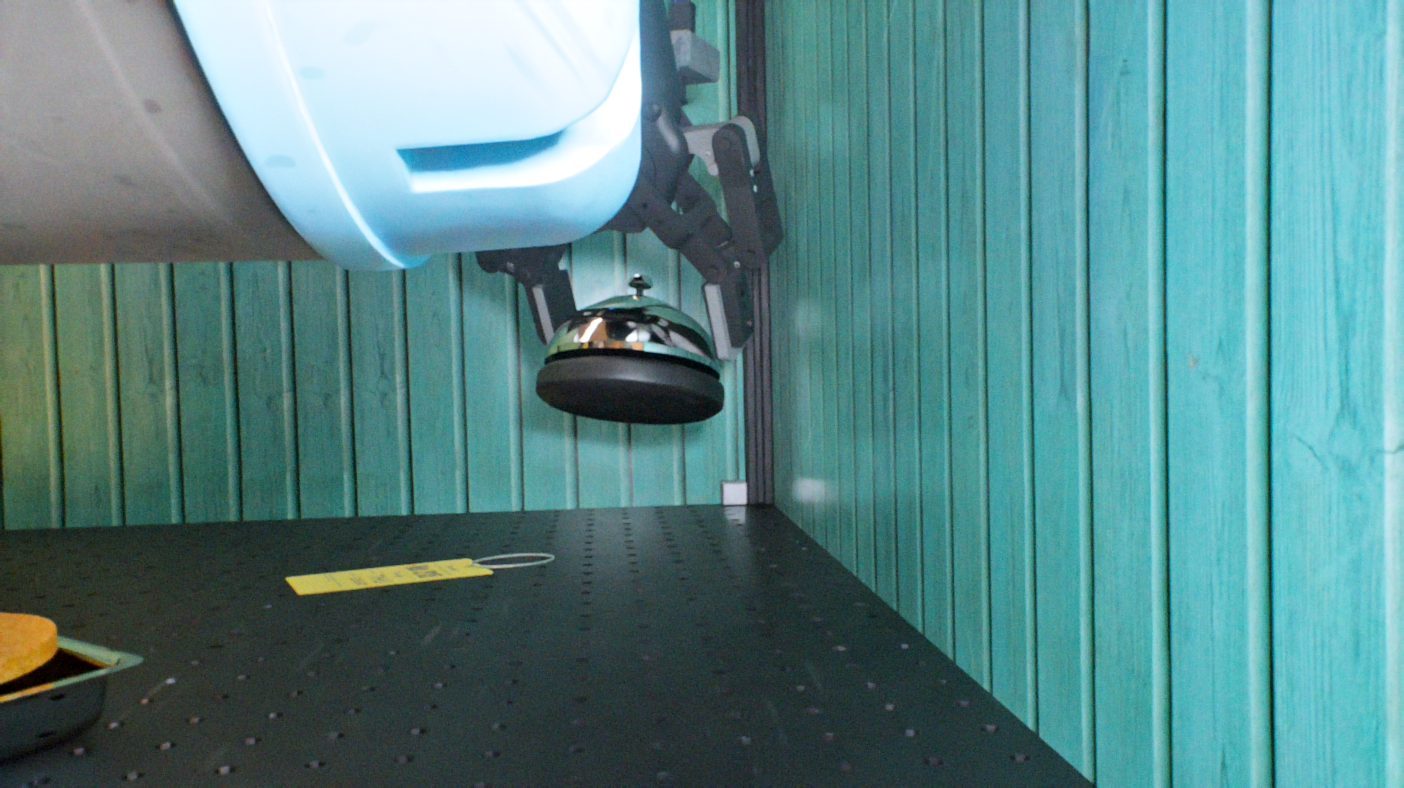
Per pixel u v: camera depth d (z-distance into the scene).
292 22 0.054
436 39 0.055
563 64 0.058
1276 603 0.228
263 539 0.784
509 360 0.891
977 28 0.394
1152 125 0.273
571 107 0.061
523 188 0.067
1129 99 0.284
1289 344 0.222
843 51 0.604
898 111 0.498
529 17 0.055
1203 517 0.255
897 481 0.516
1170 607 0.271
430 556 0.699
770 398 0.889
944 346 0.440
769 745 0.352
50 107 0.057
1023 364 0.359
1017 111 0.359
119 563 0.705
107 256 0.076
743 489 0.891
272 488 0.879
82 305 0.863
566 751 0.351
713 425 0.906
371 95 0.058
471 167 0.067
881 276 0.535
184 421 0.872
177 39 0.054
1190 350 0.258
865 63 0.556
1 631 0.385
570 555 0.690
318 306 0.877
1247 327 0.236
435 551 0.717
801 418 0.759
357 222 0.068
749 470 0.890
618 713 0.386
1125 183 0.287
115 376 0.867
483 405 0.890
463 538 0.765
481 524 0.827
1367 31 0.198
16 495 0.864
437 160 0.067
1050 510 0.341
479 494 0.893
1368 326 0.199
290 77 0.056
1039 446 0.348
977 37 0.394
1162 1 0.267
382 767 0.342
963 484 0.422
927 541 0.471
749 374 0.887
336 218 0.067
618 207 0.082
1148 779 0.285
